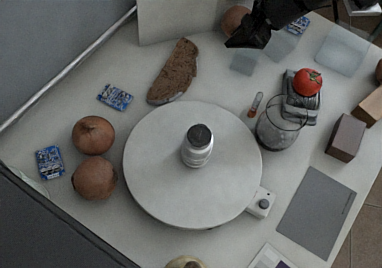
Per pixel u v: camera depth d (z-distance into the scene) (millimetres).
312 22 902
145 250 636
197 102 729
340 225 679
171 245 643
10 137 710
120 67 801
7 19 540
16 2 536
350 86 824
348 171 731
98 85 776
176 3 752
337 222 681
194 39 851
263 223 672
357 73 842
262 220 674
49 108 744
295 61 844
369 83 832
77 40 709
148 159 667
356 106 769
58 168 673
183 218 625
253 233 662
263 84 809
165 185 648
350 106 800
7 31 553
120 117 747
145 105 763
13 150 698
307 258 650
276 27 620
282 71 829
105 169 624
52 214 294
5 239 283
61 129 725
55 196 666
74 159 700
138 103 764
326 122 778
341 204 697
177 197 640
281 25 616
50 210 296
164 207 631
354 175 728
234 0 915
